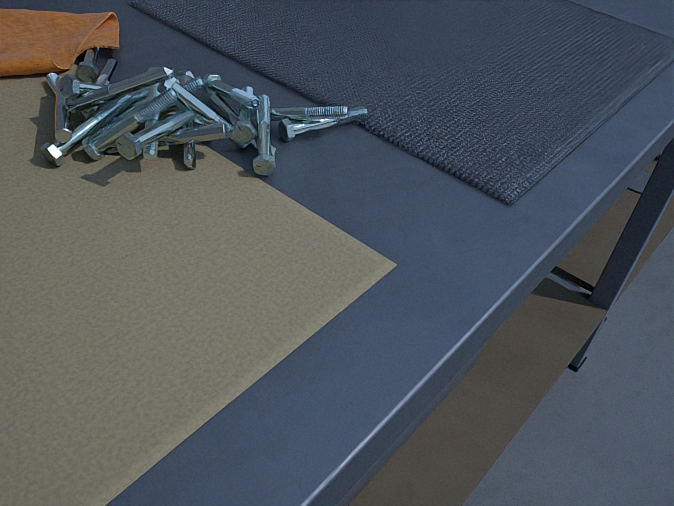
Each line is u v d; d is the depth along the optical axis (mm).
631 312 1668
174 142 436
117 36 546
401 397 322
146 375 317
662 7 734
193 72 533
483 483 1286
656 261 1822
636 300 1702
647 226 1233
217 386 317
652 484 1319
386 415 314
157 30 581
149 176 429
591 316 1362
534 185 462
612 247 1532
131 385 313
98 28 562
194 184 428
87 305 346
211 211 410
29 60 494
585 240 1541
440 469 1077
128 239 385
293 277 375
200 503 274
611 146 510
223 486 281
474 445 1115
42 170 424
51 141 447
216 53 560
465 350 364
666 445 1389
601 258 1499
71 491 273
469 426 1142
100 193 413
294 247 393
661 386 1503
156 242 385
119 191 416
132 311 346
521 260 404
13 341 325
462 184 456
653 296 1719
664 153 1148
